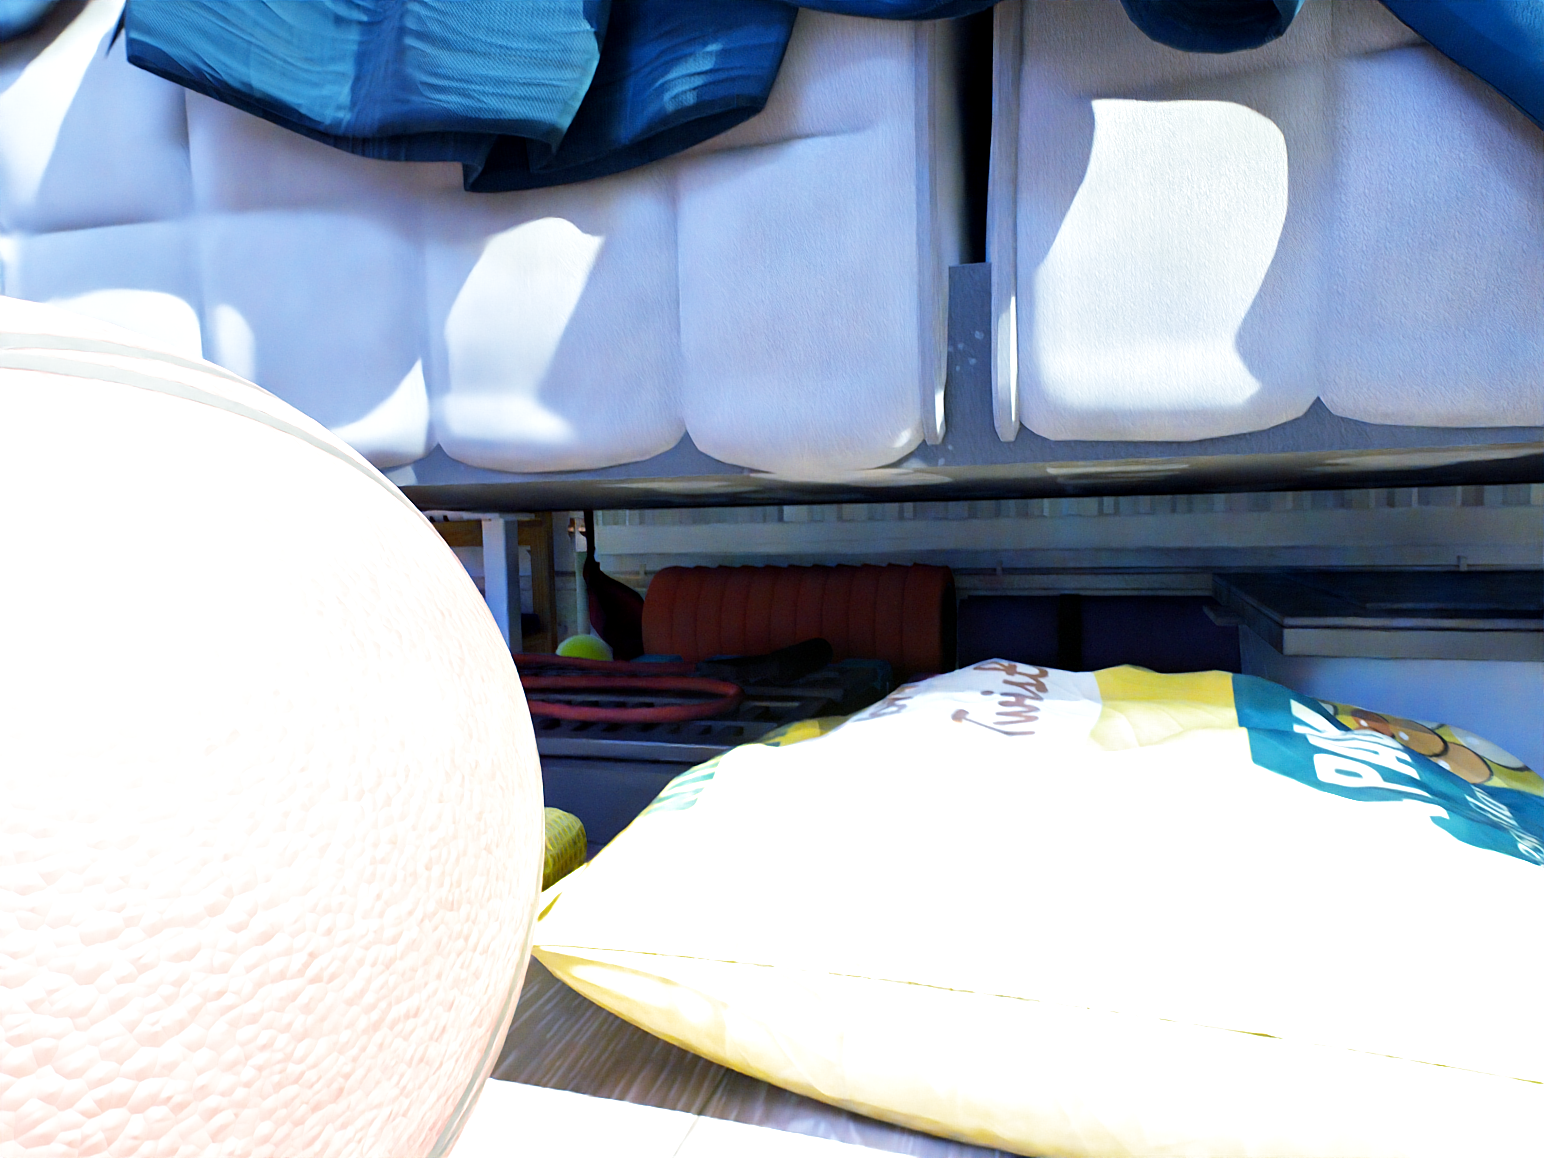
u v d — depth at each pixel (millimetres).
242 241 357
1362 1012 246
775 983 295
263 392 215
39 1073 127
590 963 312
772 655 729
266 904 148
